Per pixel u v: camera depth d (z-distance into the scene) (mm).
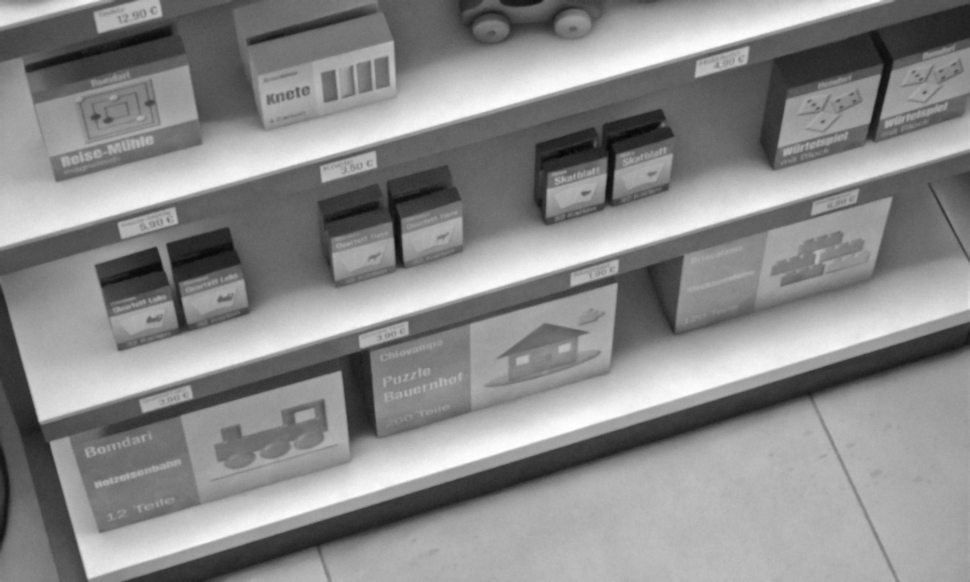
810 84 2301
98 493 2470
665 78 2126
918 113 2415
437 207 2282
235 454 2494
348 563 2669
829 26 2145
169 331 2302
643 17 2140
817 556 2675
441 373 2528
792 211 2403
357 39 2026
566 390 2637
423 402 2568
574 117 2450
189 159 2058
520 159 2423
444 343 2476
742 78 2477
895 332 2678
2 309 2427
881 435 2756
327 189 2403
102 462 2420
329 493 2570
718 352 2663
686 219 2385
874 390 2787
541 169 2334
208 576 2653
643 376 2647
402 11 2142
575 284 2377
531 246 2368
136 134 2024
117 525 2542
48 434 2278
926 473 2730
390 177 2411
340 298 2336
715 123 2447
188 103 2011
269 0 2047
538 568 2667
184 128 2038
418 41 2125
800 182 2409
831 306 2694
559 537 2687
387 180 2409
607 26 2134
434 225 2305
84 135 2002
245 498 2567
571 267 2352
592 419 2618
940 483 2723
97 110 1980
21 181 2045
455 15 2140
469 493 2700
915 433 2757
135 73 1955
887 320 2685
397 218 2295
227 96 2093
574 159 2309
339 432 2526
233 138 2069
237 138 2069
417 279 2347
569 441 2630
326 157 2055
